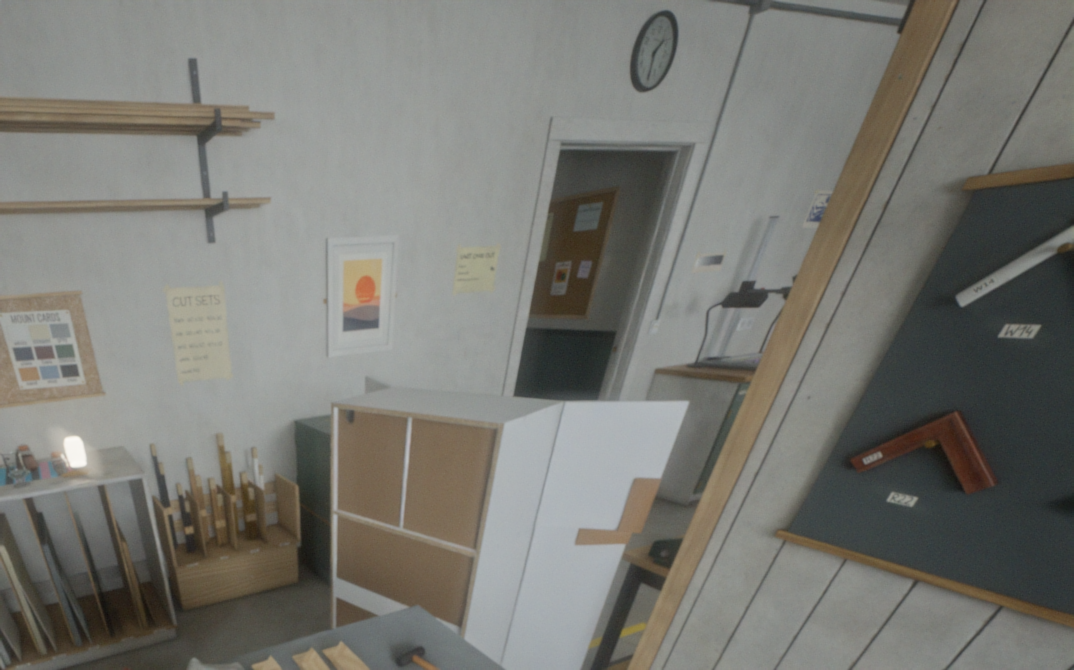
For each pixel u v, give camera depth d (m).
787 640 1.296
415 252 2.823
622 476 1.526
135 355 2.572
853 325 1.046
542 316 4.353
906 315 0.981
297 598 3.153
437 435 1.471
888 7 3.125
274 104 2.276
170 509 2.953
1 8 1.853
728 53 2.906
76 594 3.101
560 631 1.909
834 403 1.103
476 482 1.446
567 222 3.961
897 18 3.141
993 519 0.943
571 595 1.820
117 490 2.877
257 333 2.732
